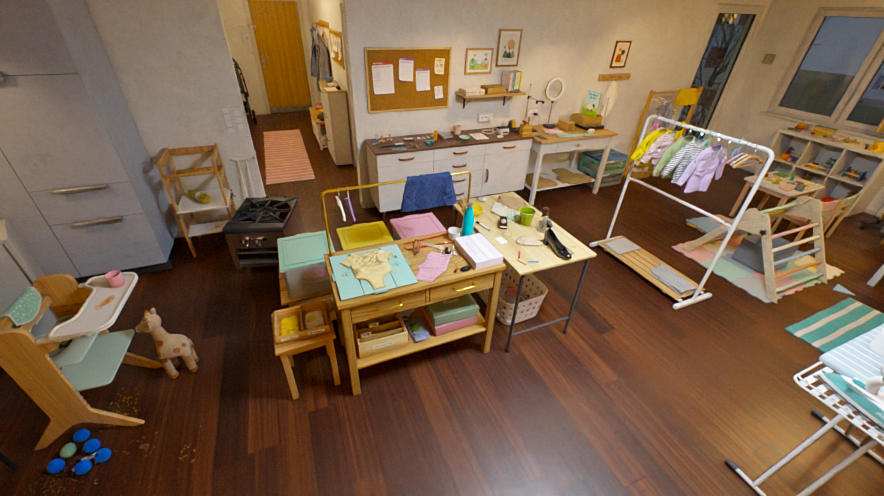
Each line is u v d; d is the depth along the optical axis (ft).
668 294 9.903
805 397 7.581
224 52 9.948
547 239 7.726
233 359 7.981
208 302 9.452
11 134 7.675
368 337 7.111
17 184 8.132
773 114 17.079
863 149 13.826
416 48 11.709
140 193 9.394
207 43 9.713
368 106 12.069
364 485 5.970
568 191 15.838
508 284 9.776
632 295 10.153
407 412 7.058
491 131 13.796
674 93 17.106
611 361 8.221
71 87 7.653
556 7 12.826
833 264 11.706
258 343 8.372
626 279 10.751
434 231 8.625
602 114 15.717
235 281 10.183
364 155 12.941
